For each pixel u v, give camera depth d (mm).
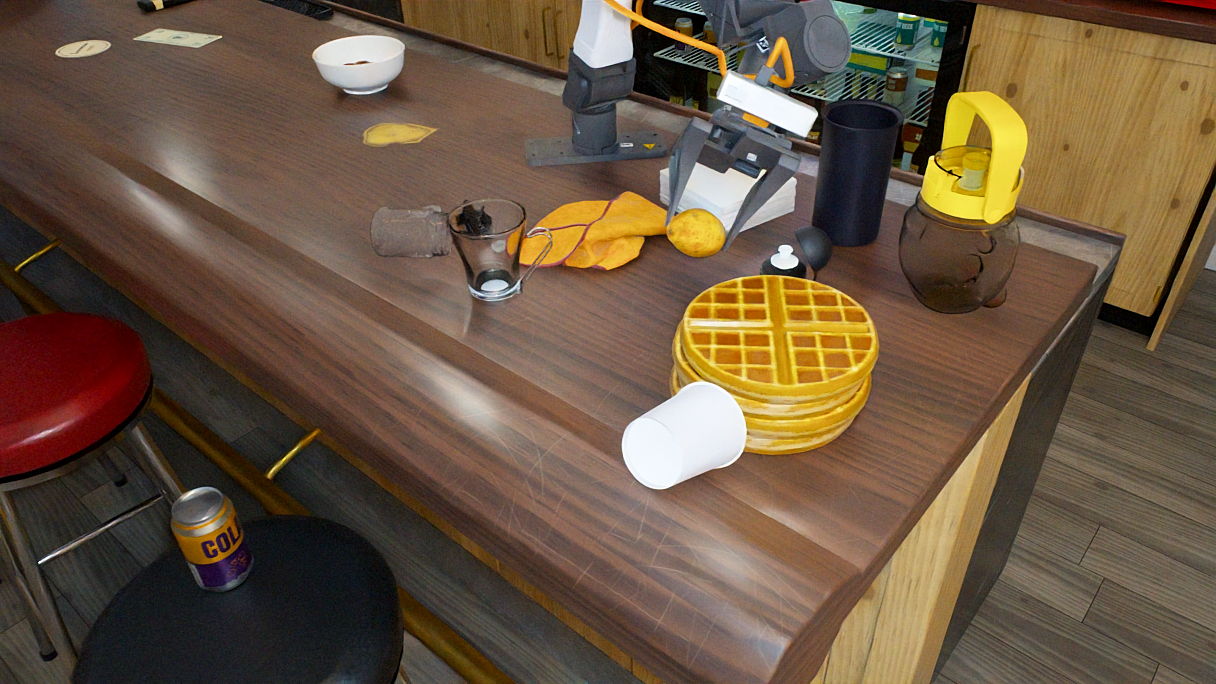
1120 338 2649
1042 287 975
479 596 1949
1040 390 1303
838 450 779
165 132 1372
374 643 1003
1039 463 1642
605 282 1004
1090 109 2405
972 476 903
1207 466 2223
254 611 1030
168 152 1313
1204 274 2913
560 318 950
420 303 979
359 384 827
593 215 1081
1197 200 2335
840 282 993
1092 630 1854
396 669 1060
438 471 762
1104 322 2715
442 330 937
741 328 809
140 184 1162
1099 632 1850
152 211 1098
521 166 1249
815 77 847
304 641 996
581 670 1775
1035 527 2077
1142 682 1759
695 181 1104
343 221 1133
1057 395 1471
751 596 619
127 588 1065
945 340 903
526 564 718
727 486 747
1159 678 1765
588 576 670
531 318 951
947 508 944
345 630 1006
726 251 1052
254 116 1416
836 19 836
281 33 1749
